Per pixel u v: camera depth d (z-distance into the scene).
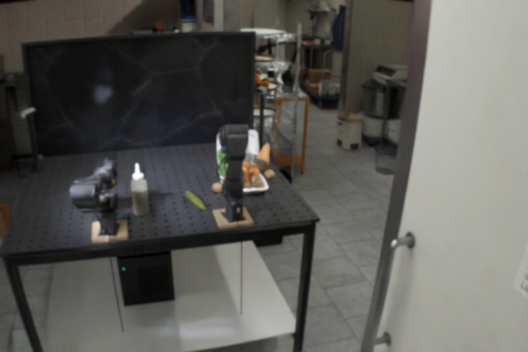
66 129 2.475
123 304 2.380
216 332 2.220
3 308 2.570
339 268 3.168
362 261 3.253
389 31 5.495
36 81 2.315
